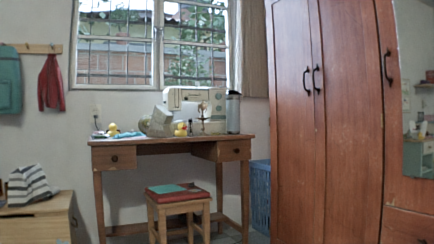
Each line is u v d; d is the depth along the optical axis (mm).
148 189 1535
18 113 1508
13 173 1165
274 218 1559
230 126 1635
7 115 1479
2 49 1330
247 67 2069
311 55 1287
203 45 2051
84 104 1678
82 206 1653
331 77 1188
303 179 1357
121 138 1410
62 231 1223
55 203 1293
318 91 1246
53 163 1590
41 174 1319
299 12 1356
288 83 1457
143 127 1679
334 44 1163
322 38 1226
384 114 965
